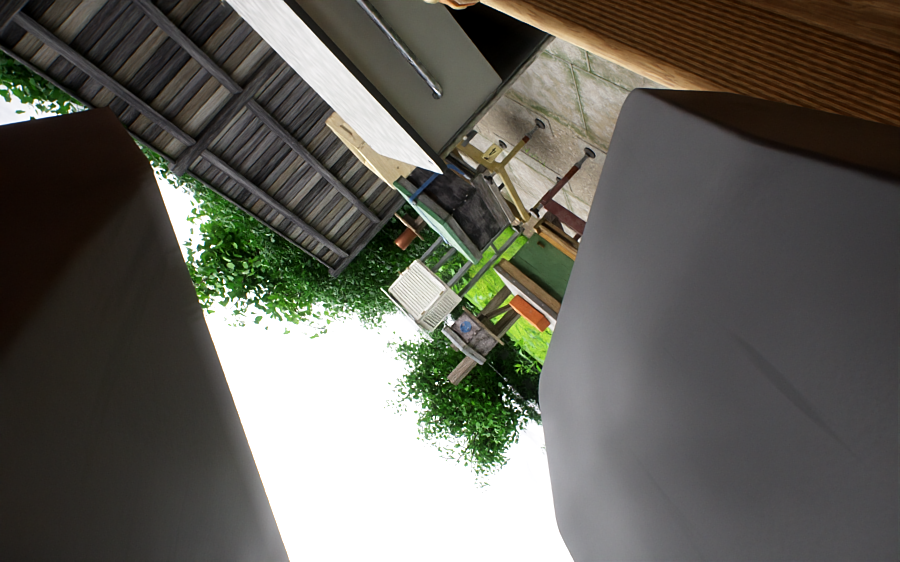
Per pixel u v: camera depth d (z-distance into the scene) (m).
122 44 3.625
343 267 6.412
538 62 2.231
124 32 3.596
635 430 0.062
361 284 8.303
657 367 0.056
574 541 0.083
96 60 3.589
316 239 5.913
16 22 3.202
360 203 5.953
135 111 3.937
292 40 0.704
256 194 5.032
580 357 0.078
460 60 0.640
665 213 0.053
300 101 4.756
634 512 0.066
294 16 0.565
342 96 0.777
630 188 0.062
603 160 2.526
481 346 4.723
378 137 0.845
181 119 4.183
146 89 3.890
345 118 0.973
